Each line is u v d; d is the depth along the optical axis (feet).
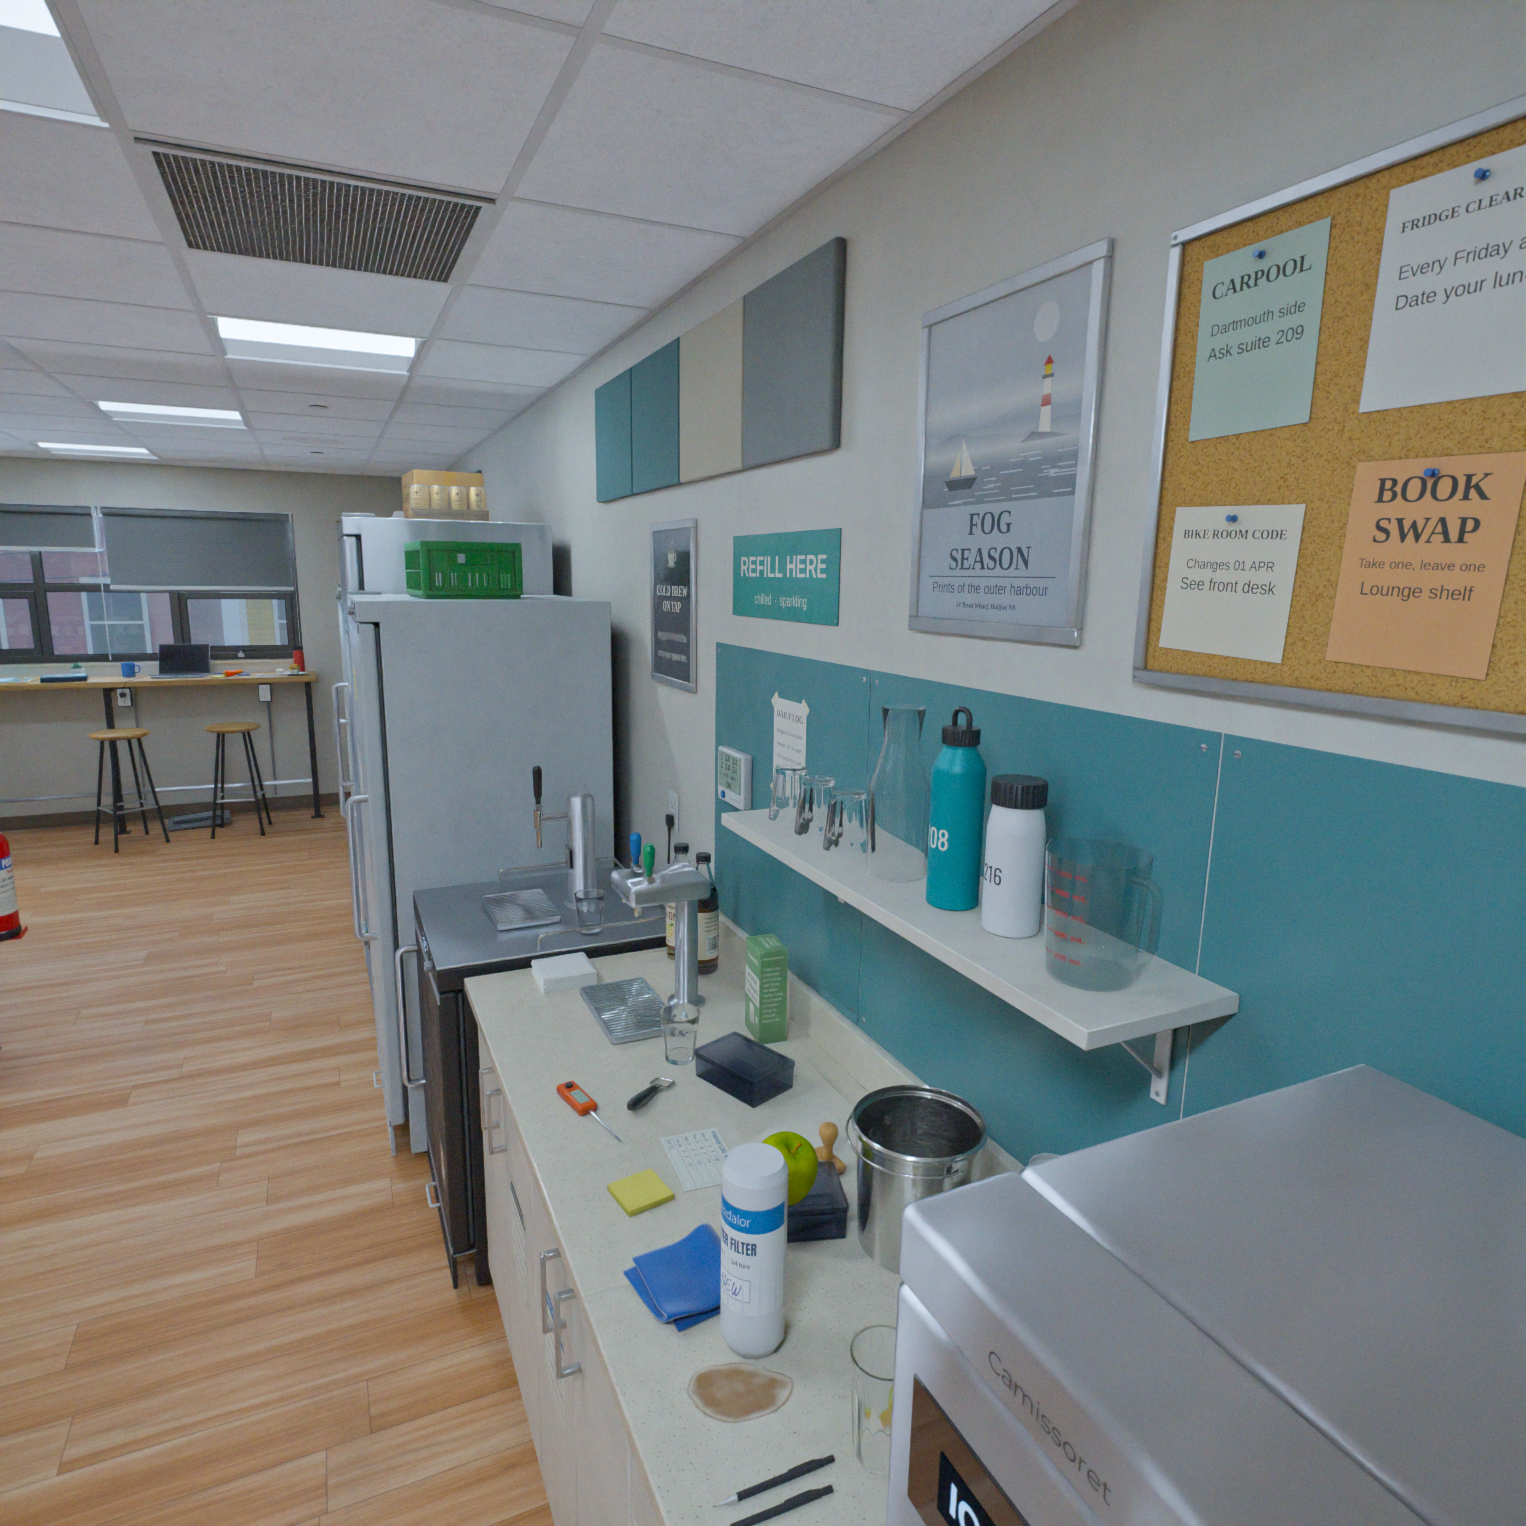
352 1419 6.721
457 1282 7.800
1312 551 3.014
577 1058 6.115
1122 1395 1.620
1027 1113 4.521
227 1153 9.753
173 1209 8.890
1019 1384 1.765
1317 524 2.993
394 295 7.977
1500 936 2.628
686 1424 3.493
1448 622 2.663
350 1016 12.784
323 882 18.239
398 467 21.302
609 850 9.938
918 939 3.972
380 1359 7.235
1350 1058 3.045
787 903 6.775
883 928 5.604
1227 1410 1.594
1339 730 3.013
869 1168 4.255
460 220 6.177
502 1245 6.922
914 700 5.152
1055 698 4.170
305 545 22.899
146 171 5.468
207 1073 11.290
